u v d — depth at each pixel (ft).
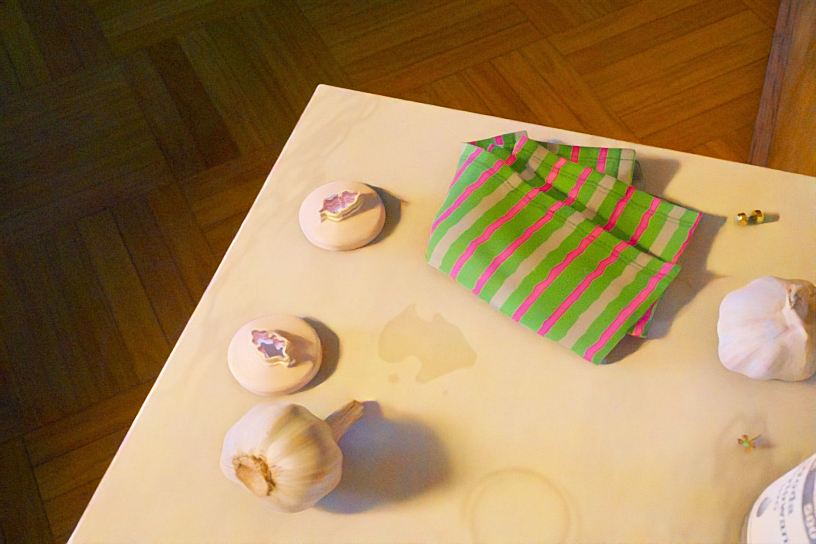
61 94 5.464
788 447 1.324
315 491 1.218
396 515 1.309
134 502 1.346
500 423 1.375
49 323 4.585
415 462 1.350
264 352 1.433
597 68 5.282
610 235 1.497
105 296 4.651
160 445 1.393
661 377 1.398
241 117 5.263
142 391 4.341
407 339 1.464
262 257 1.571
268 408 1.265
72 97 5.444
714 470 1.313
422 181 1.637
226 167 5.065
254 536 1.306
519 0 5.639
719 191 1.581
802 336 1.267
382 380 1.427
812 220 1.535
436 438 1.369
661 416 1.364
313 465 1.199
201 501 1.340
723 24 5.407
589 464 1.331
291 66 5.461
